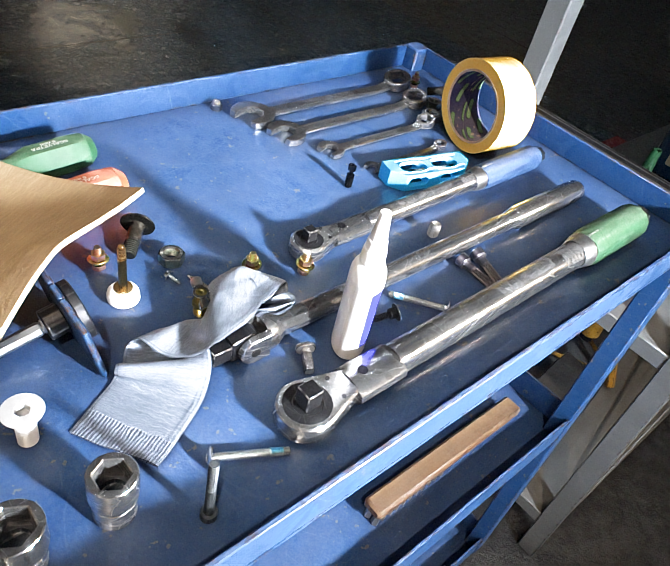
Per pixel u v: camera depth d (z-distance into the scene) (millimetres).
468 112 764
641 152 1405
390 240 592
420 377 474
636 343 946
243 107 706
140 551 344
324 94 786
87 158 566
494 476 849
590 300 582
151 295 484
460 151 745
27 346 428
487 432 855
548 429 920
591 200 718
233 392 432
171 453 390
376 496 752
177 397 417
